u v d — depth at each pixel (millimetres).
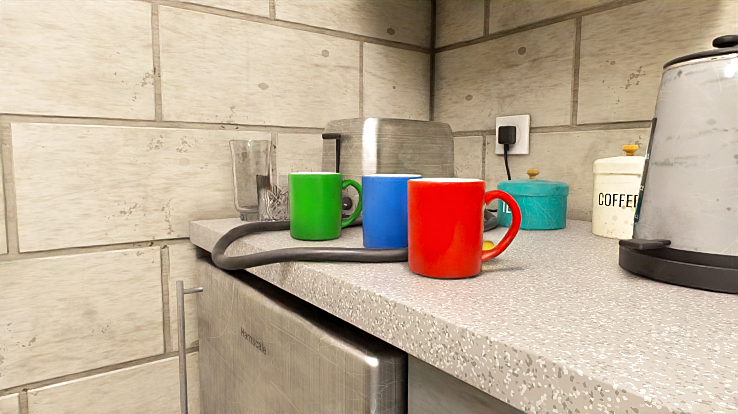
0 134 730
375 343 467
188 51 879
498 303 387
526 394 293
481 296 407
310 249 534
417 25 1197
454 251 456
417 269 474
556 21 952
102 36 797
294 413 562
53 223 777
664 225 462
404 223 587
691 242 440
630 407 242
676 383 250
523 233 752
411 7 1181
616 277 474
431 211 457
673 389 243
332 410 489
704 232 433
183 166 890
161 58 854
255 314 645
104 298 830
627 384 249
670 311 368
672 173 459
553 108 963
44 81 755
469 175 1155
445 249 457
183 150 888
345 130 849
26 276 761
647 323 341
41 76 752
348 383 461
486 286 439
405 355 456
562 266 521
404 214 586
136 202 847
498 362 310
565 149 946
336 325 517
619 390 246
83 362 819
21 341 764
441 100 1218
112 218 827
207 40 898
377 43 1133
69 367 807
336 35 1065
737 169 420
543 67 976
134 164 841
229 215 950
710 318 352
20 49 734
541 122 987
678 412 224
